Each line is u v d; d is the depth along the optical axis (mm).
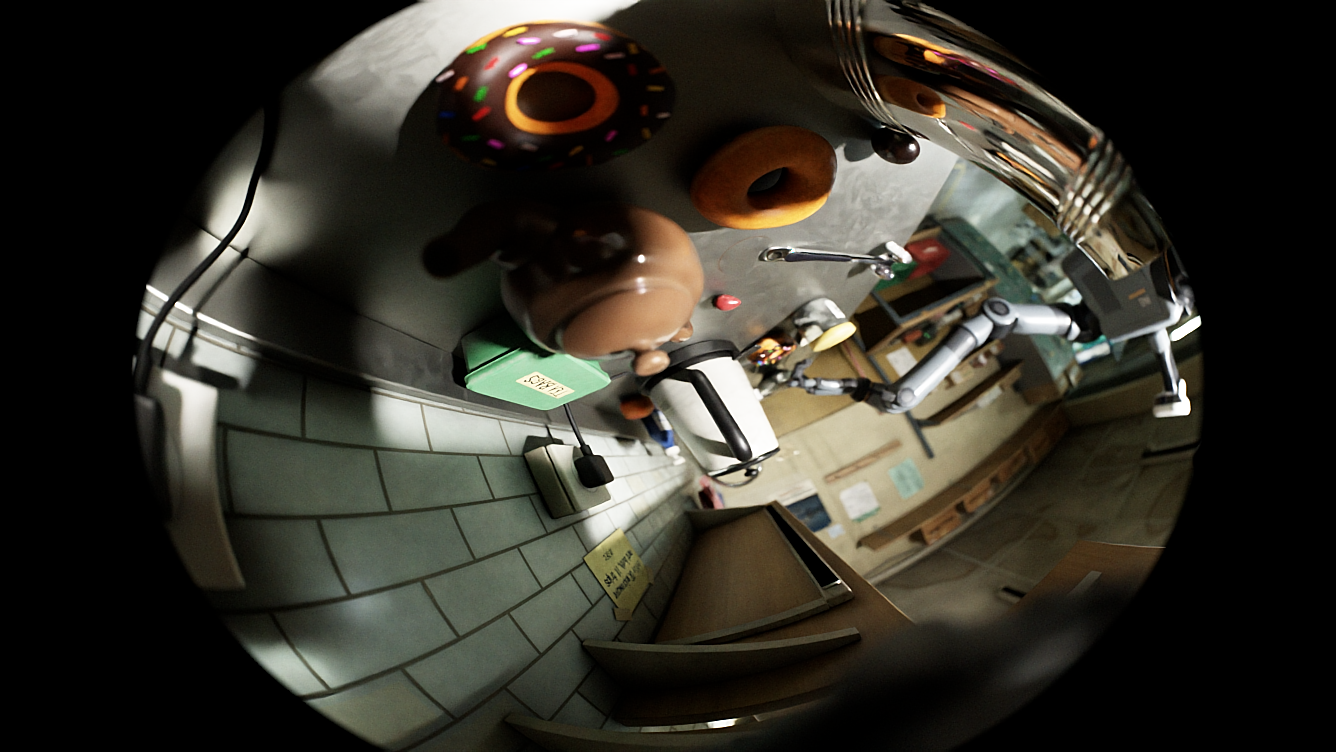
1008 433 1590
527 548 214
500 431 287
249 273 55
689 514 811
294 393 93
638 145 105
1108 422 867
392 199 95
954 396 1782
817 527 1721
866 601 187
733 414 440
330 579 59
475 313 217
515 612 149
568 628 175
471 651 93
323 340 114
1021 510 1152
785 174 164
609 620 225
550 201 149
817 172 141
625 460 620
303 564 51
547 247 124
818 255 297
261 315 68
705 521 799
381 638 56
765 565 387
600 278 129
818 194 162
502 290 147
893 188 217
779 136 115
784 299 418
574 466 314
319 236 83
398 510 130
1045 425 1334
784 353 592
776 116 121
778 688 110
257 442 60
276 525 50
